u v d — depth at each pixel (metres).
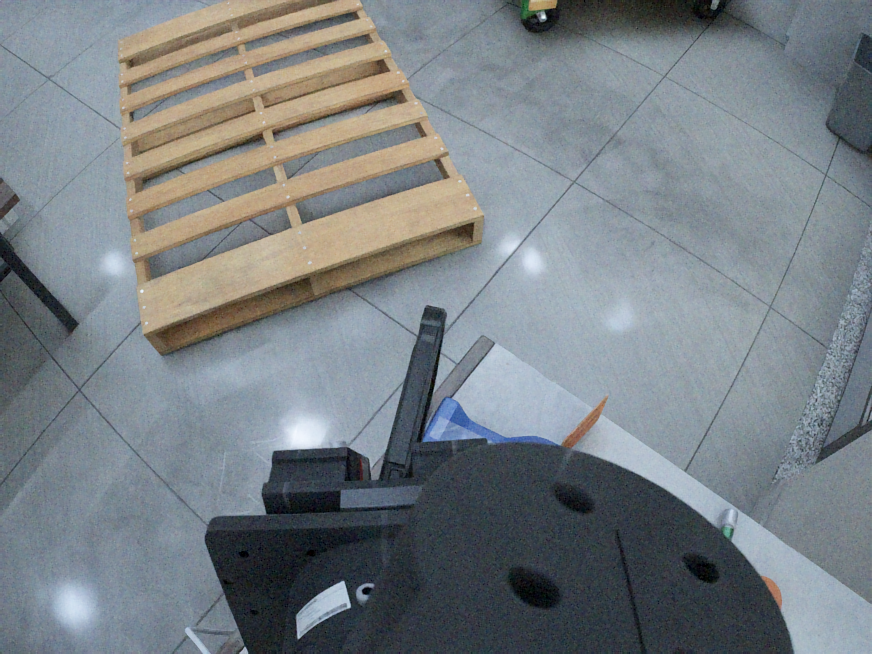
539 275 1.463
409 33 1.869
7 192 1.028
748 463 1.259
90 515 1.201
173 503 1.221
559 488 0.093
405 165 1.470
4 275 1.323
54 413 1.303
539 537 0.079
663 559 0.084
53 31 2.008
